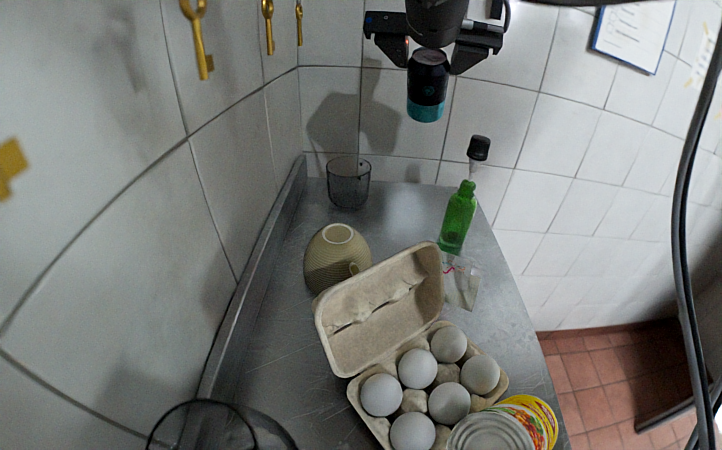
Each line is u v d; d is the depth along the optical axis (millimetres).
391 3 440
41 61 71
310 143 644
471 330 358
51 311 92
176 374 200
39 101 77
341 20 466
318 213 549
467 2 182
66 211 103
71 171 104
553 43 447
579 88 498
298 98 567
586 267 874
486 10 429
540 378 298
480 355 265
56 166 94
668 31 344
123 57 123
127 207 150
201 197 243
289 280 417
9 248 70
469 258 467
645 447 728
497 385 261
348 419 269
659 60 393
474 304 392
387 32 257
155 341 178
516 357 324
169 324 197
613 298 1003
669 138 522
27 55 63
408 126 606
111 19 104
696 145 86
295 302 387
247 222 361
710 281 931
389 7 445
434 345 288
